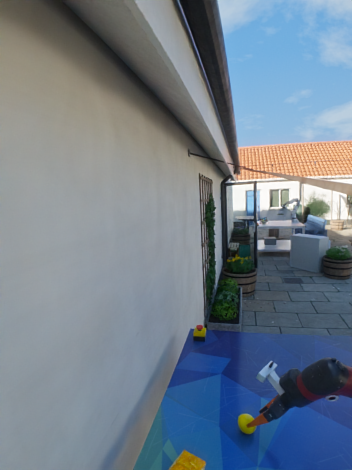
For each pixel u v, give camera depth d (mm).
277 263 6365
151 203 1261
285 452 746
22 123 507
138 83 1112
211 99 1498
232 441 816
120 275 935
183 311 1894
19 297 501
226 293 3196
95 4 513
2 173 464
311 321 3371
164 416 951
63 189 640
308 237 5508
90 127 755
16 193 498
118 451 867
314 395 640
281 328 3267
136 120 1092
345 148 13822
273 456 738
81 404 680
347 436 757
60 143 627
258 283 5020
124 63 972
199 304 2574
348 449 701
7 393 452
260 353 1324
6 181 474
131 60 875
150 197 1249
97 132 793
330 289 4425
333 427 811
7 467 413
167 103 1366
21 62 490
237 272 4531
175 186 1716
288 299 4161
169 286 1547
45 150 576
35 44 523
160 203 1399
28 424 492
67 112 649
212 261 3222
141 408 1092
